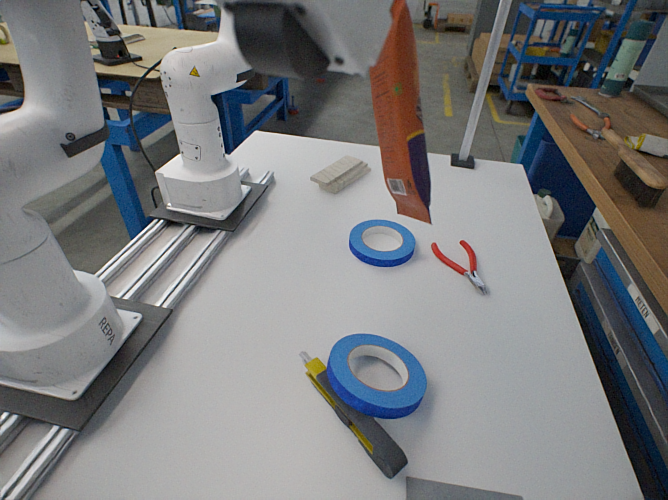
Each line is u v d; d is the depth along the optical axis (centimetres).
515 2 473.2
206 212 73.0
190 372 49.5
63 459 41.0
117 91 255.5
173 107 63.3
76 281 44.1
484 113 374.0
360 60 21.4
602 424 45.9
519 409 47.0
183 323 55.8
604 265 85.8
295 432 43.8
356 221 78.0
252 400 46.7
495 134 333.3
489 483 40.4
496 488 40.0
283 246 70.8
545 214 153.5
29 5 31.4
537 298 62.2
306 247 70.7
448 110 378.0
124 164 150.5
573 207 190.0
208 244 67.3
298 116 352.0
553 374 51.0
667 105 132.8
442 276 65.6
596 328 85.1
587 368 52.0
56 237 199.4
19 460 40.9
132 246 66.8
